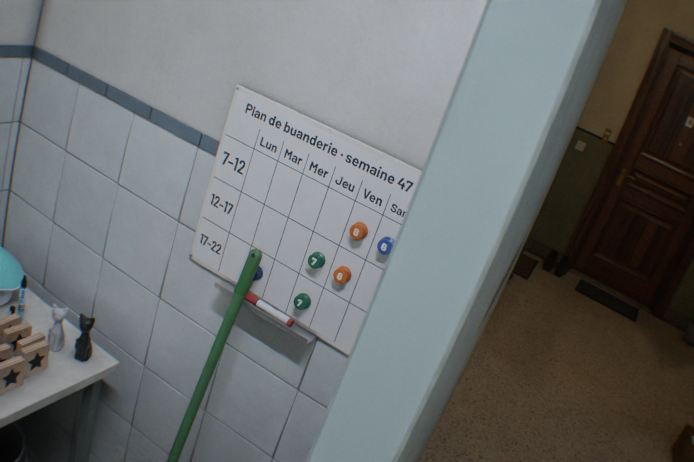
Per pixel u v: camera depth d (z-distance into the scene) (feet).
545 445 10.917
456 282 0.876
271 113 4.242
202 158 4.592
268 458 4.812
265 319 4.377
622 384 14.068
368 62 3.918
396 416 0.953
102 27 4.842
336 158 4.087
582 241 20.183
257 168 4.362
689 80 17.985
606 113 18.800
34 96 5.326
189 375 5.020
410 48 3.786
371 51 3.897
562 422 11.794
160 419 5.274
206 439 5.071
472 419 10.987
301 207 4.261
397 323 0.921
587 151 19.253
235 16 4.281
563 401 12.540
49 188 5.417
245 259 4.535
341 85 4.024
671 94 18.309
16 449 5.460
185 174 4.685
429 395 0.939
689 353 17.198
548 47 0.768
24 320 4.975
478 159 0.830
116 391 5.469
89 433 5.156
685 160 18.439
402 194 3.932
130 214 5.006
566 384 13.239
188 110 4.586
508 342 14.181
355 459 0.996
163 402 5.216
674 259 19.046
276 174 4.303
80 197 5.245
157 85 4.679
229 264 4.607
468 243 0.858
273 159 4.294
